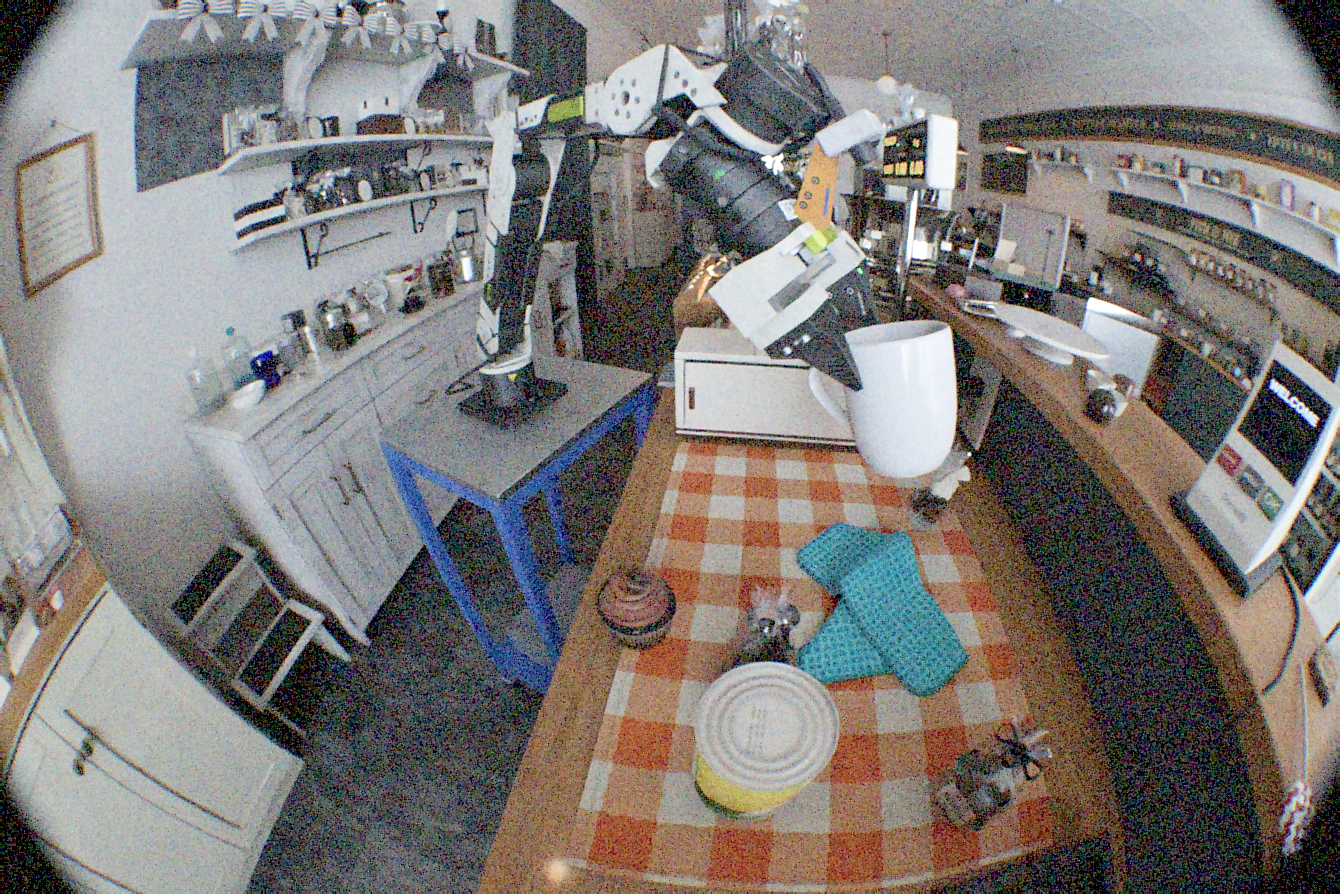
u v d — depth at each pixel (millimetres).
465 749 964
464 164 2000
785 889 169
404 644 1246
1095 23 1253
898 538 376
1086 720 209
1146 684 162
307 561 972
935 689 277
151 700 343
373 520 1265
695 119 230
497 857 186
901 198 715
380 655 1193
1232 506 118
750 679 216
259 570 962
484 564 1586
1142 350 1907
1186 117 1059
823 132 201
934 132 427
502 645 1059
